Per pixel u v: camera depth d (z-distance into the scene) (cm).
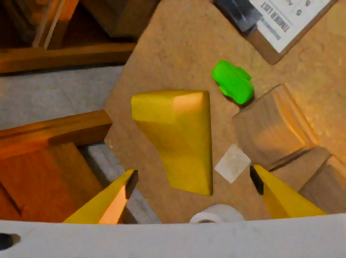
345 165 49.0
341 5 45.5
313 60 50.2
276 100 51.7
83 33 115.6
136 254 6.6
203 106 62.5
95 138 84.2
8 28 98.3
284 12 51.1
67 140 76.8
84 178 73.3
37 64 91.3
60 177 70.4
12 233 7.5
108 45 109.4
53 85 95.0
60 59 95.7
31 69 91.3
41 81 93.7
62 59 96.2
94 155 85.7
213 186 67.4
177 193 74.0
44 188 66.7
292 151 52.0
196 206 71.2
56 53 94.2
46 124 72.7
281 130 50.8
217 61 61.6
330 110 49.9
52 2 83.9
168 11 66.6
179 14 65.0
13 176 64.8
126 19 111.5
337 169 48.9
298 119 51.8
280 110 50.8
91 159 84.3
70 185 70.3
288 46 52.1
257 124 53.6
